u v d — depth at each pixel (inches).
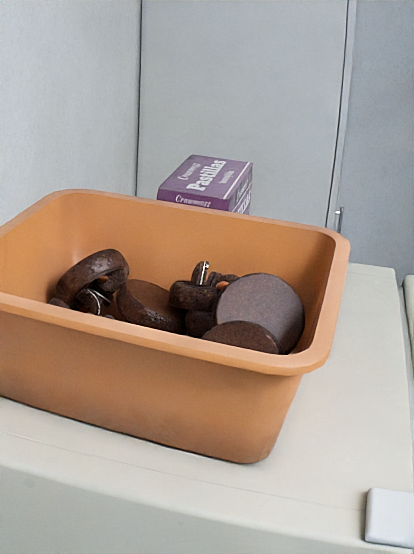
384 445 21.86
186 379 21.57
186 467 22.11
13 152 41.79
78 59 50.09
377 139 76.39
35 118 44.20
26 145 43.41
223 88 62.45
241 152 63.31
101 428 24.48
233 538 19.67
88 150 54.40
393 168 76.33
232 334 22.95
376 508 18.44
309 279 28.58
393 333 29.01
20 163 42.90
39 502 22.76
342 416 23.82
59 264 33.39
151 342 20.98
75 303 31.47
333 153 59.34
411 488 19.56
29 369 24.99
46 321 22.80
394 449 21.56
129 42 61.60
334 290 23.16
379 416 23.49
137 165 68.84
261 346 22.17
